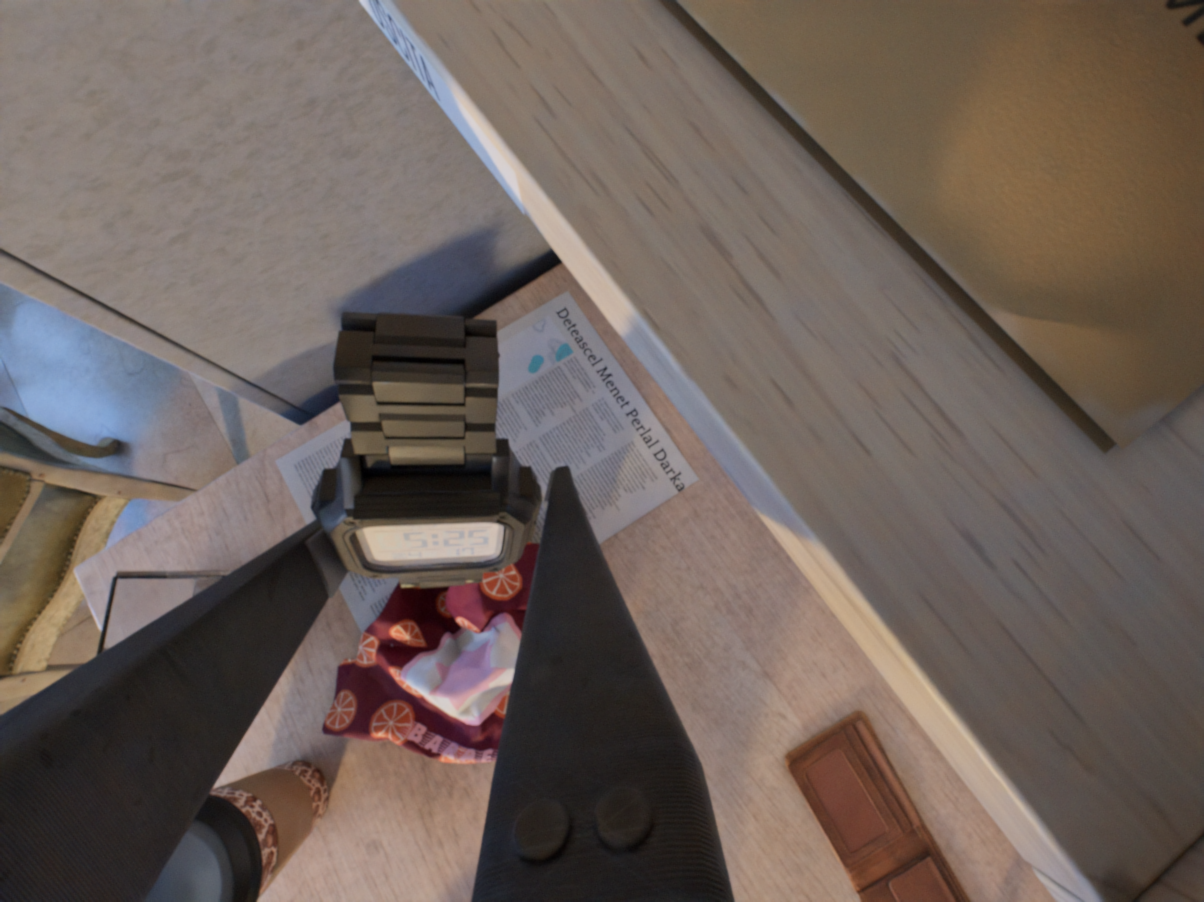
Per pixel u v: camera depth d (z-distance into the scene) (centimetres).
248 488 44.5
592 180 7.5
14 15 18.4
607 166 7.6
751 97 7.8
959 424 6.6
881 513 6.4
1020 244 6.6
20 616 87.9
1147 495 6.4
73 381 139.5
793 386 6.7
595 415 45.4
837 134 7.2
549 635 6.2
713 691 40.3
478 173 36.9
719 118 7.7
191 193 26.7
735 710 39.9
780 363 6.8
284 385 43.3
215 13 21.5
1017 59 6.7
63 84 20.6
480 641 38.4
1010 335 6.6
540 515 43.5
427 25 8.2
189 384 138.8
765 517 7.3
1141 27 6.6
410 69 28.1
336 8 23.9
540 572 7.9
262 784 33.6
